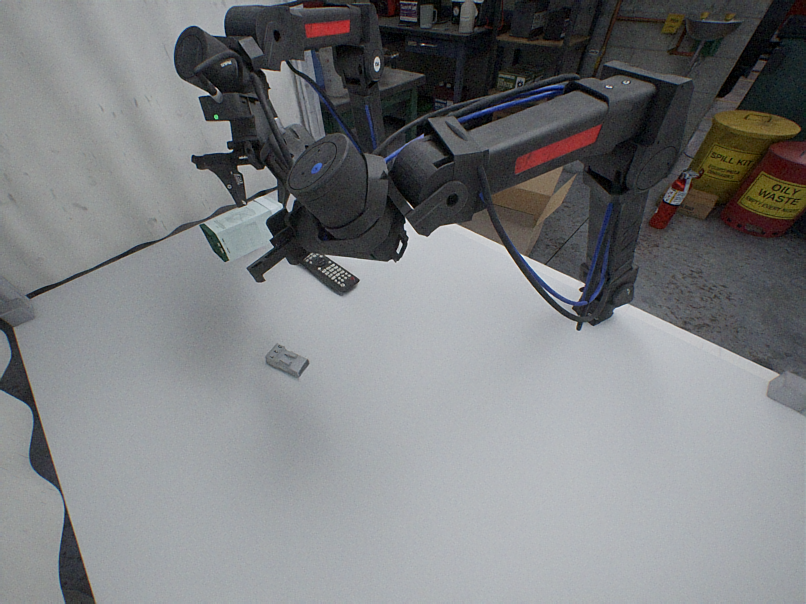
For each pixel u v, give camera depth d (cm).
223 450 50.3
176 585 39.6
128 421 53.8
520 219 173.1
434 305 69.5
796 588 38.0
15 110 61.4
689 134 248.6
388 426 52.1
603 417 52.2
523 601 37.8
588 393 55.0
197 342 64.5
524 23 251.7
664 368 57.9
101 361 62.0
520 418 52.4
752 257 202.5
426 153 29.0
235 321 67.9
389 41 315.5
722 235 218.2
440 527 42.9
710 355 59.4
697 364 58.3
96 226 78.1
